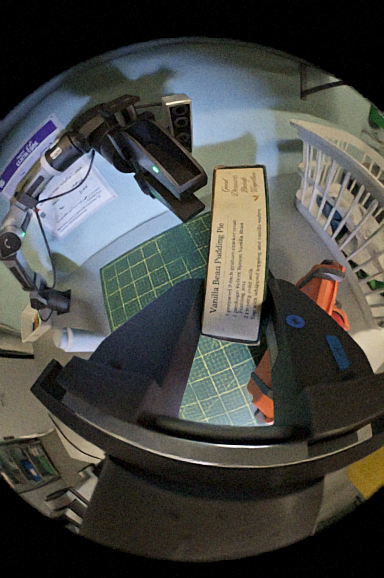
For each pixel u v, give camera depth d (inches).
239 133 10.86
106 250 19.35
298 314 2.35
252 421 11.32
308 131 5.41
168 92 5.09
